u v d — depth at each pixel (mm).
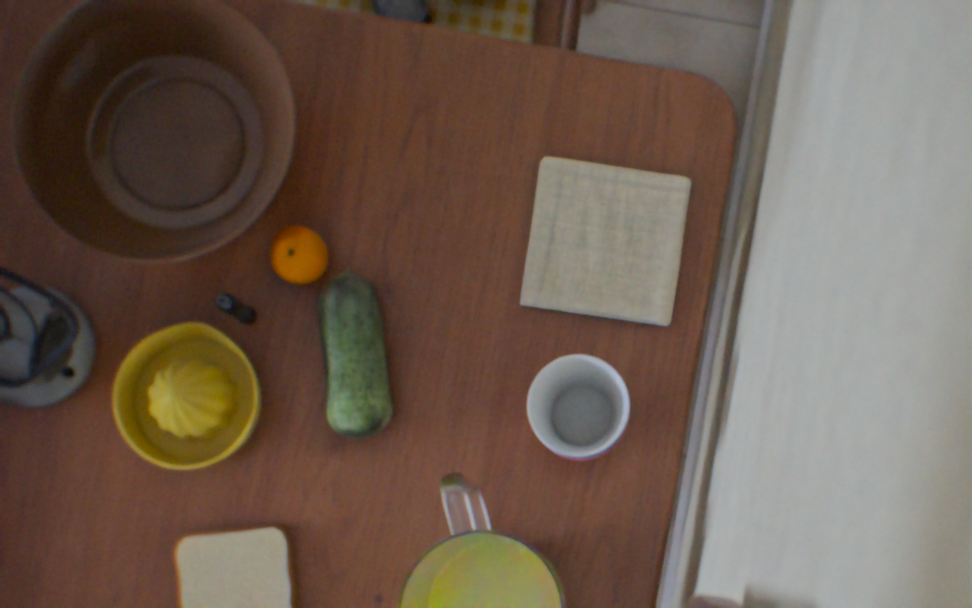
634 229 1383
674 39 2173
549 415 1303
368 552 1365
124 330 1374
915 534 293
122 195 1374
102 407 1369
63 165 1350
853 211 521
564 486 1373
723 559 957
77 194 1350
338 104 1394
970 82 321
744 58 2173
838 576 395
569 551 1369
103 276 1377
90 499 1362
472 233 1388
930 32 401
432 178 1391
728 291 1929
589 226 1382
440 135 1394
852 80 618
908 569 294
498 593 1267
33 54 1314
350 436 1338
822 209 656
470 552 1269
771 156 1309
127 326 1375
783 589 536
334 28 1399
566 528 1371
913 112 407
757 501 743
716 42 2174
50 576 1357
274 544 1350
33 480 1362
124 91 1381
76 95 1360
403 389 1376
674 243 1377
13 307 1243
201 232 1357
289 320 1378
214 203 1376
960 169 315
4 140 1384
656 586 1371
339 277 1340
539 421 1255
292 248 1333
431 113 1396
